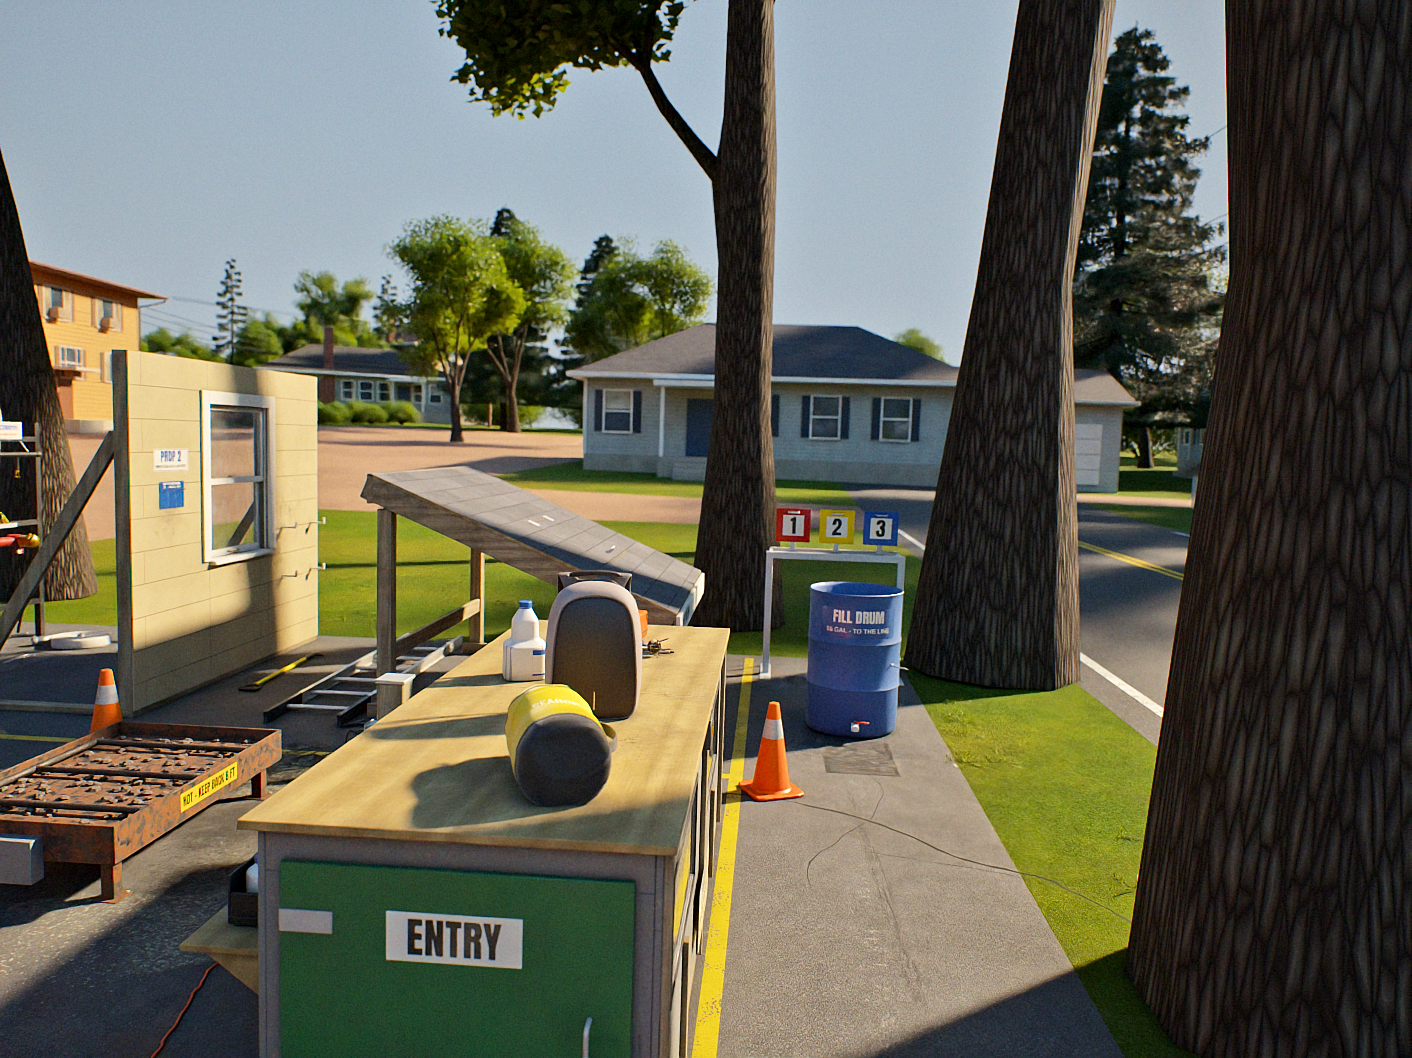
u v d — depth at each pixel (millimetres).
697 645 4109
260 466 7361
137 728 4832
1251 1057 2795
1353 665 2687
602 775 2284
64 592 9767
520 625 3418
